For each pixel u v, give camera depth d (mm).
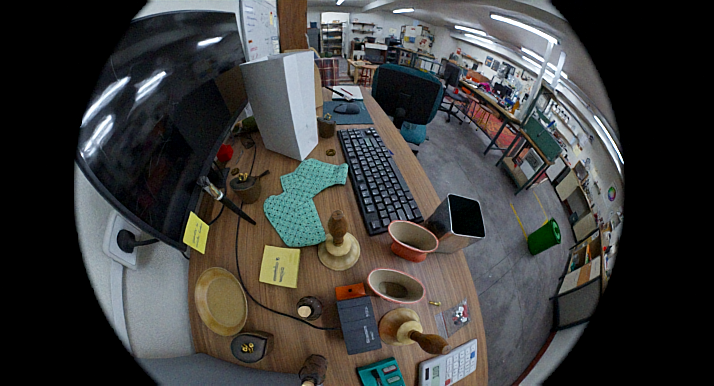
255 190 333
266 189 374
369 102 691
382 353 177
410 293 217
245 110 506
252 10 419
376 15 3274
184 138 150
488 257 940
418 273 273
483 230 216
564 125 1052
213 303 191
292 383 104
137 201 63
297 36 1203
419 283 196
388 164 414
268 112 328
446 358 141
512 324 503
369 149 445
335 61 2185
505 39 1217
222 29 162
